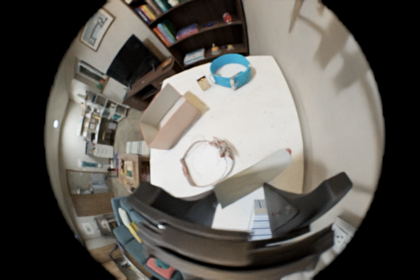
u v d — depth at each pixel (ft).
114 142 7.202
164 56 3.127
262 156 0.819
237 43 2.620
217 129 1.001
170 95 1.117
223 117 1.006
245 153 0.873
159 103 1.079
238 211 0.771
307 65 0.415
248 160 0.852
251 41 1.747
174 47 2.448
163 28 1.387
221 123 1.000
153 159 1.213
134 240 1.936
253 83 0.974
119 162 3.386
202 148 1.012
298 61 0.511
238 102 0.987
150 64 2.859
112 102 5.124
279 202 0.190
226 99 1.036
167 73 2.884
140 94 4.252
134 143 5.340
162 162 1.148
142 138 5.086
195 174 0.981
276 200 0.212
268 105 0.881
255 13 0.676
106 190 6.816
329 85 0.263
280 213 0.168
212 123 1.031
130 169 2.975
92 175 6.236
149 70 3.429
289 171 0.704
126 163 2.986
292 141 0.745
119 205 3.221
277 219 0.175
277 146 0.789
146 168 3.910
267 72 0.943
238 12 1.155
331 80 0.227
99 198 4.041
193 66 3.759
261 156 0.822
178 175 1.041
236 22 1.417
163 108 1.182
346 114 0.172
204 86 1.074
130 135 5.777
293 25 0.261
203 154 0.996
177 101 1.252
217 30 2.147
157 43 2.334
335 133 0.290
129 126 6.104
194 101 1.164
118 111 6.460
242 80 0.923
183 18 1.504
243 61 0.969
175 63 2.870
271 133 0.829
